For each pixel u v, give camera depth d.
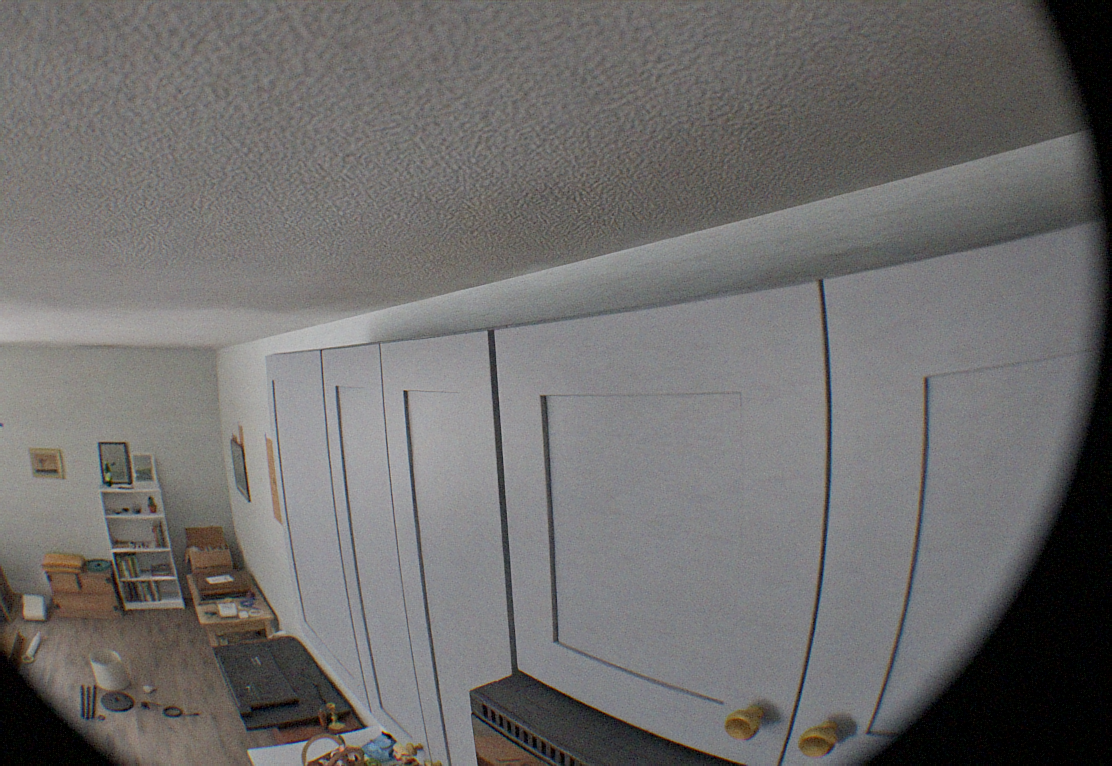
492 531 0.624
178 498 4.386
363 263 0.867
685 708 0.369
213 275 0.870
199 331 2.244
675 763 0.337
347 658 1.116
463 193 0.533
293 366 1.311
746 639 0.338
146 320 1.619
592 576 0.496
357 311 1.676
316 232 0.639
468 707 0.671
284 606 3.080
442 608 0.732
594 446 0.508
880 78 0.288
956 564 0.217
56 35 0.183
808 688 0.278
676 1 0.230
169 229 0.555
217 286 0.994
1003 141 0.371
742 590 0.352
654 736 0.392
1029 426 0.193
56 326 1.731
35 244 0.533
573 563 0.519
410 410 0.809
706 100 0.342
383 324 1.661
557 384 0.544
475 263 0.943
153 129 0.309
